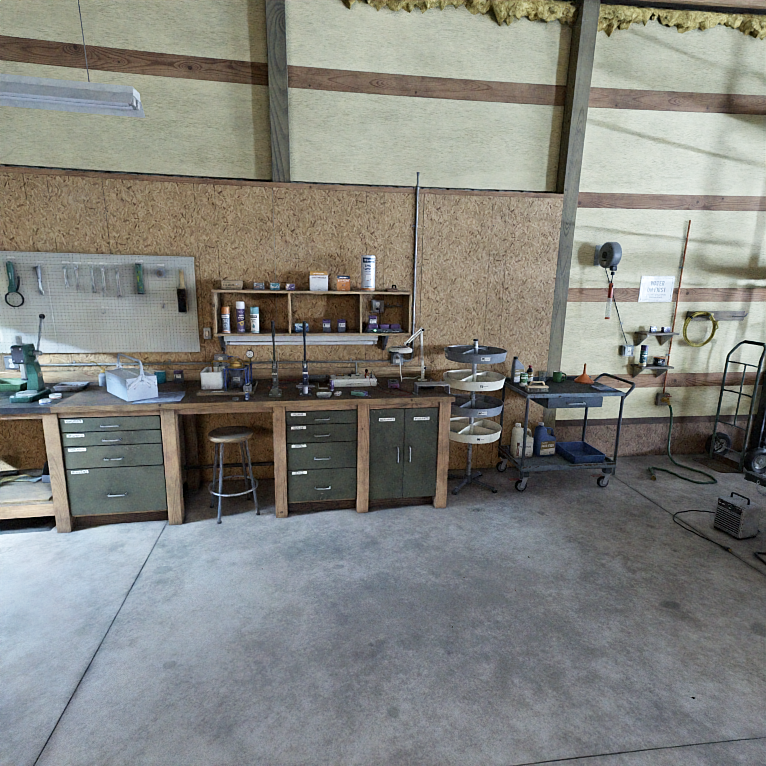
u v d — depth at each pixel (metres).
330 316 4.190
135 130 3.816
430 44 3.999
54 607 2.750
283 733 2.022
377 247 4.126
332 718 2.088
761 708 2.204
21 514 3.436
